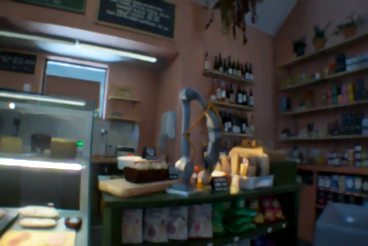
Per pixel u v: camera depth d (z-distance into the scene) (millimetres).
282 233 1483
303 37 3403
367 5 2386
